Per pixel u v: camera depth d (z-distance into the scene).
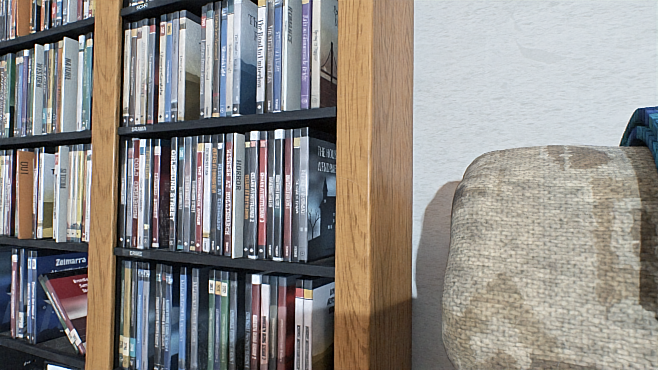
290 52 0.551
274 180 0.561
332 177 0.599
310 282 0.535
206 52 0.619
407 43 0.622
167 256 0.628
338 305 0.499
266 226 0.569
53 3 0.787
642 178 0.281
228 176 0.597
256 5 0.624
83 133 0.724
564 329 0.262
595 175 0.297
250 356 0.573
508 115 0.618
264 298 0.565
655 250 0.253
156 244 0.659
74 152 0.750
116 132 0.686
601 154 0.316
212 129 0.619
